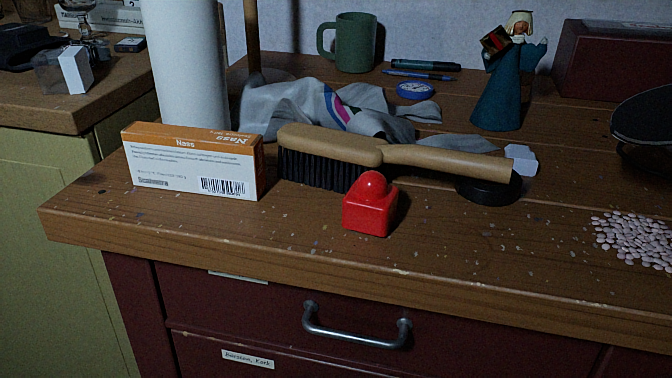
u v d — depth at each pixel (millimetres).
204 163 503
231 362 652
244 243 457
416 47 933
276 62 933
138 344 675
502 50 647
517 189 515
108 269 602
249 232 471
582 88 782
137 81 738
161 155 509
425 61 902
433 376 574
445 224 489
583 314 404
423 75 862
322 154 515
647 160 615
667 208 521
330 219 492
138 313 636
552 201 529
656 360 474
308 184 546
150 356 684
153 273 595
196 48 546
